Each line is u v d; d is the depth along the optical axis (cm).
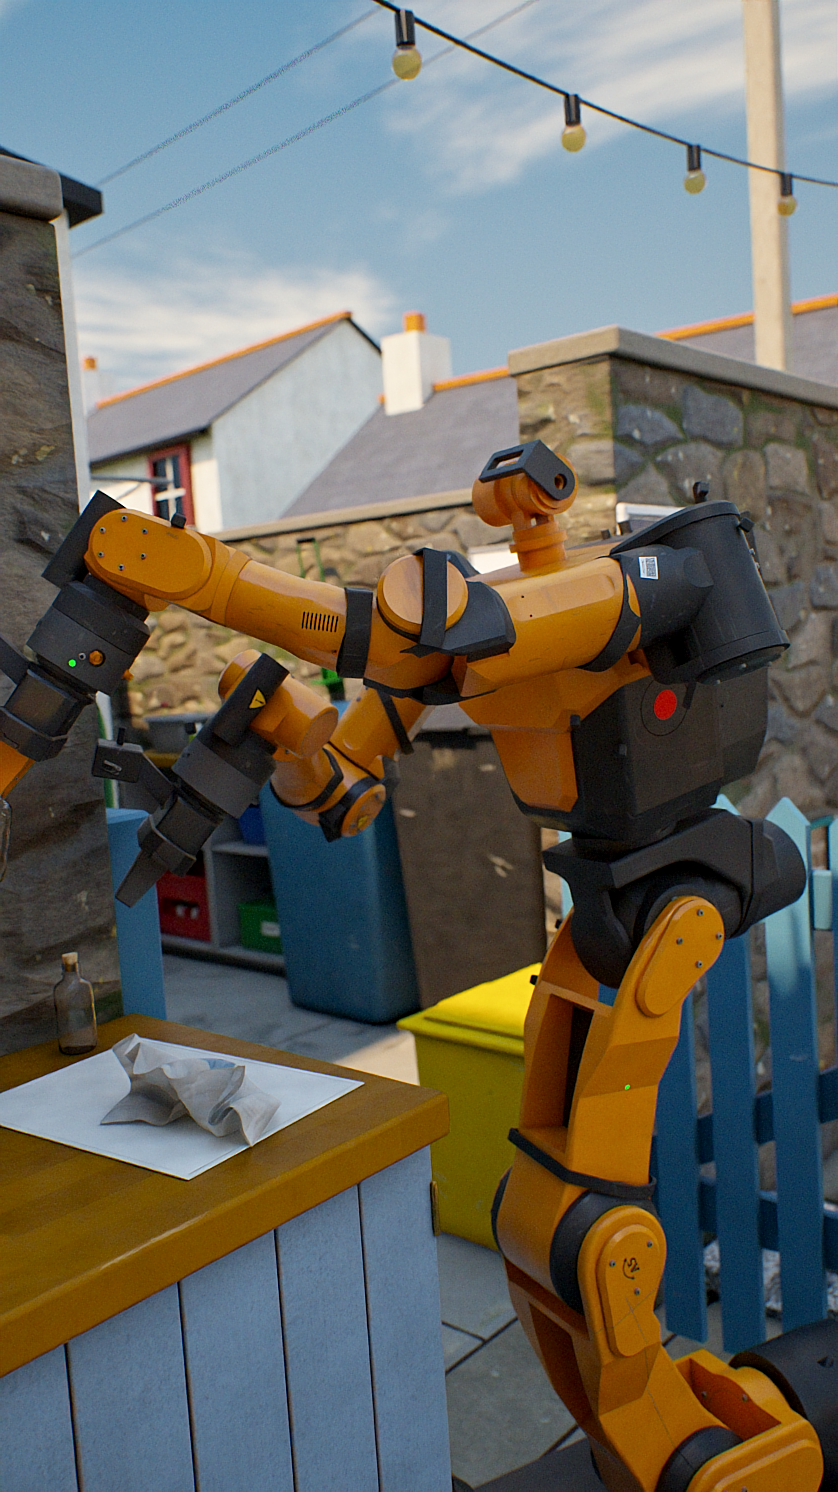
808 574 276.9
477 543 442.6
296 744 124.2
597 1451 145.2
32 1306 77.5
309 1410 99.3
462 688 109.2
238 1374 93.6
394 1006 407.6
